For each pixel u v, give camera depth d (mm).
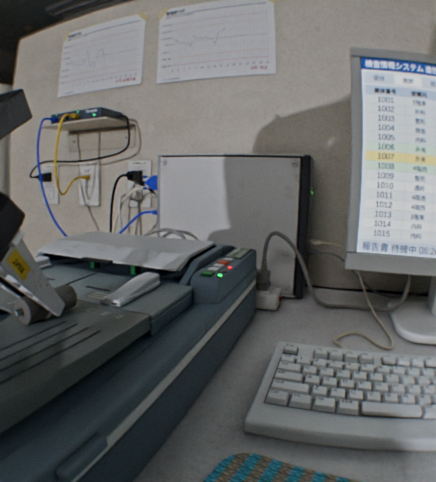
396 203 469
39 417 174
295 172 615
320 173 712
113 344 243
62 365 194
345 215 706
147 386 227
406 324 477
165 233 724
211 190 676
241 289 457
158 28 786
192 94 783
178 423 288
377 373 330
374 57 442
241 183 653
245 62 728
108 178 896
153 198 857
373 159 471
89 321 269
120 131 858
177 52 779
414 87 430
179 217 708
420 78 423
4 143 1022
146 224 875
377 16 606
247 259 492
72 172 937
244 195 655
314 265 744
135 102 837
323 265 738
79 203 925
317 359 369
